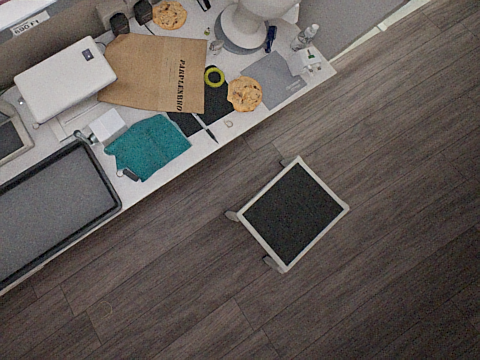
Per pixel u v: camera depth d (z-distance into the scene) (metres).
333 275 1.592
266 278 1.592
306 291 1.576
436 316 1.548
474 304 1.559
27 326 1.563
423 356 1.510
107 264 1.621
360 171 1.715
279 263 1.411
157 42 0.944
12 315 1.576
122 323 1.556
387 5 0.806
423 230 1.639
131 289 1.591
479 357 1.510
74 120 0.880
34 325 1.563
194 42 0.943
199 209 1.679
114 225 1.667
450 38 1.897
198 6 0.979
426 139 1.752
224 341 1.530
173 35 0.956
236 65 0.927
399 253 1.614
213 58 0.934
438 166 1.716
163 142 0.857
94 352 1.530
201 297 1.576
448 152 1.733
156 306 1.570
